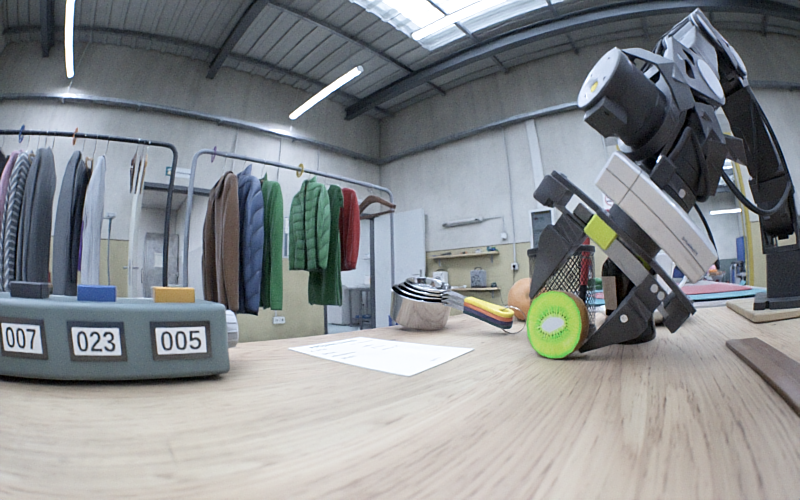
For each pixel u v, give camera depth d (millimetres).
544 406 141
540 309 247
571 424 114
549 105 3634
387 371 229
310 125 4733
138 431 92
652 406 107
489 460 97
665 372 144
